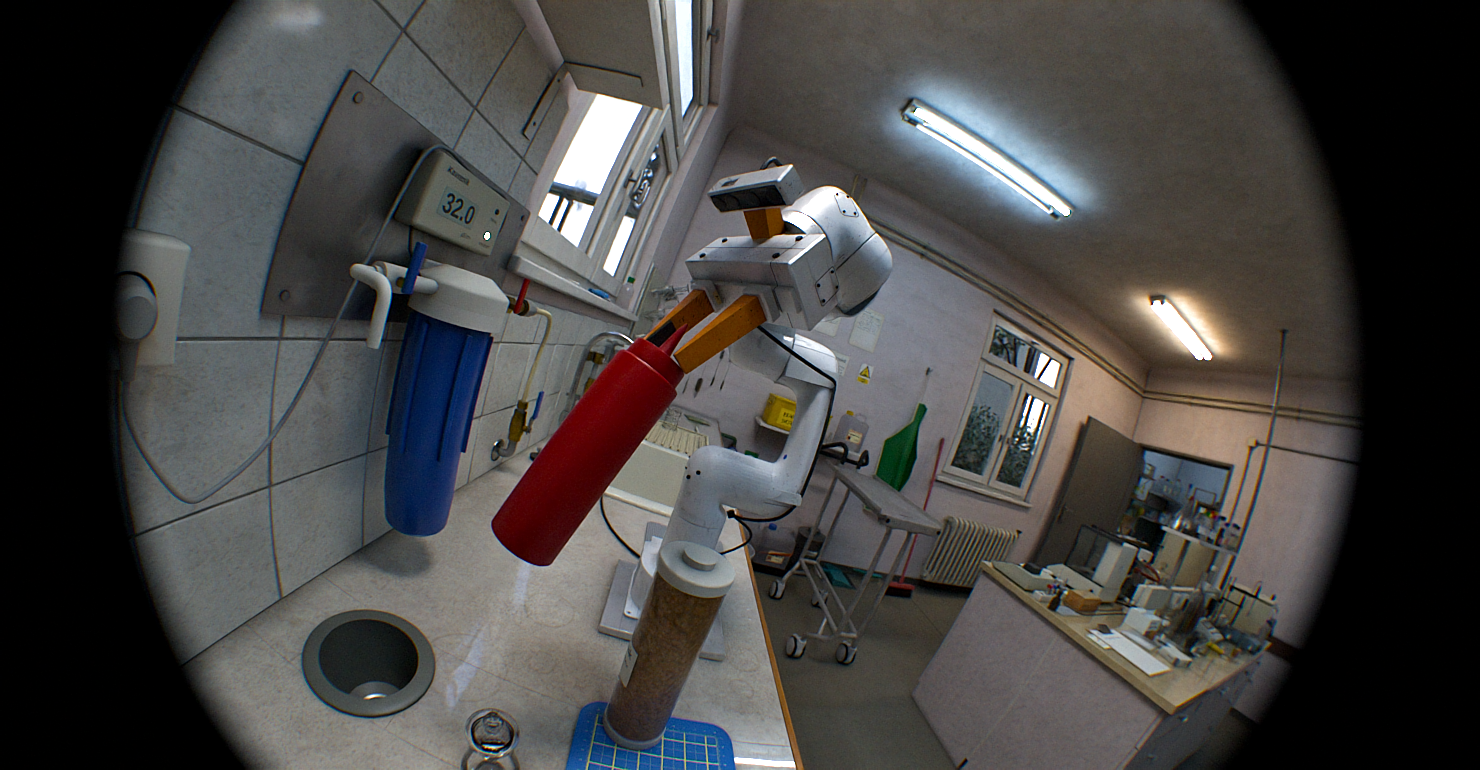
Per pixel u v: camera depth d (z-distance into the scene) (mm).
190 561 110
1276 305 1052
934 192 2362
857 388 2715
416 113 270
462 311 352
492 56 326
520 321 717
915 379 2755
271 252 174
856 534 2794
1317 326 827
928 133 1736
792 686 1411
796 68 1705
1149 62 686
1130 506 3526
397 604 325
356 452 341
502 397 741
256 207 146
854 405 2721
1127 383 2968
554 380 1041
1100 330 2911
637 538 765
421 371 347
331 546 304
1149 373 3037
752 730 365
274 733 101
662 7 751
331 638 227
